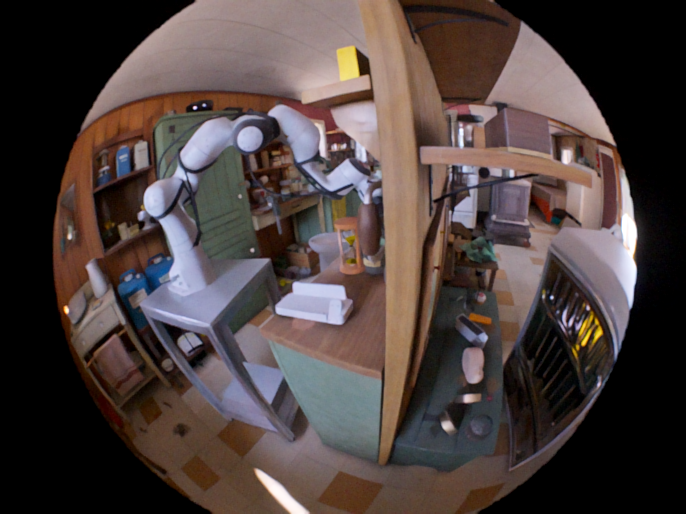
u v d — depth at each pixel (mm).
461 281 1326
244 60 1106
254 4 437
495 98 2153
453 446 446
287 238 2838
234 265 816
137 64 334
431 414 583
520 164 162
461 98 733
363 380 407
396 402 388
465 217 3086
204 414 942
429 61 409
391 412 415
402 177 218
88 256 742
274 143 2190
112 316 740
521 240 2700
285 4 524
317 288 571
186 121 1061
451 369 742
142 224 1205
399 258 258
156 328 619
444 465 537
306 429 931
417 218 230
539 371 602
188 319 513
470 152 184
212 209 1416
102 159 663
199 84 1220
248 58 1094
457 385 667
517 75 1120
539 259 2159
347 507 471
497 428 443
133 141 963
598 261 356
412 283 264
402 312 288
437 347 863
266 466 692
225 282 695
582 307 410
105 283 820
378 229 331
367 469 690
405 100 181
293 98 2464
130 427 504
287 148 2380
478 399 526
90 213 727
